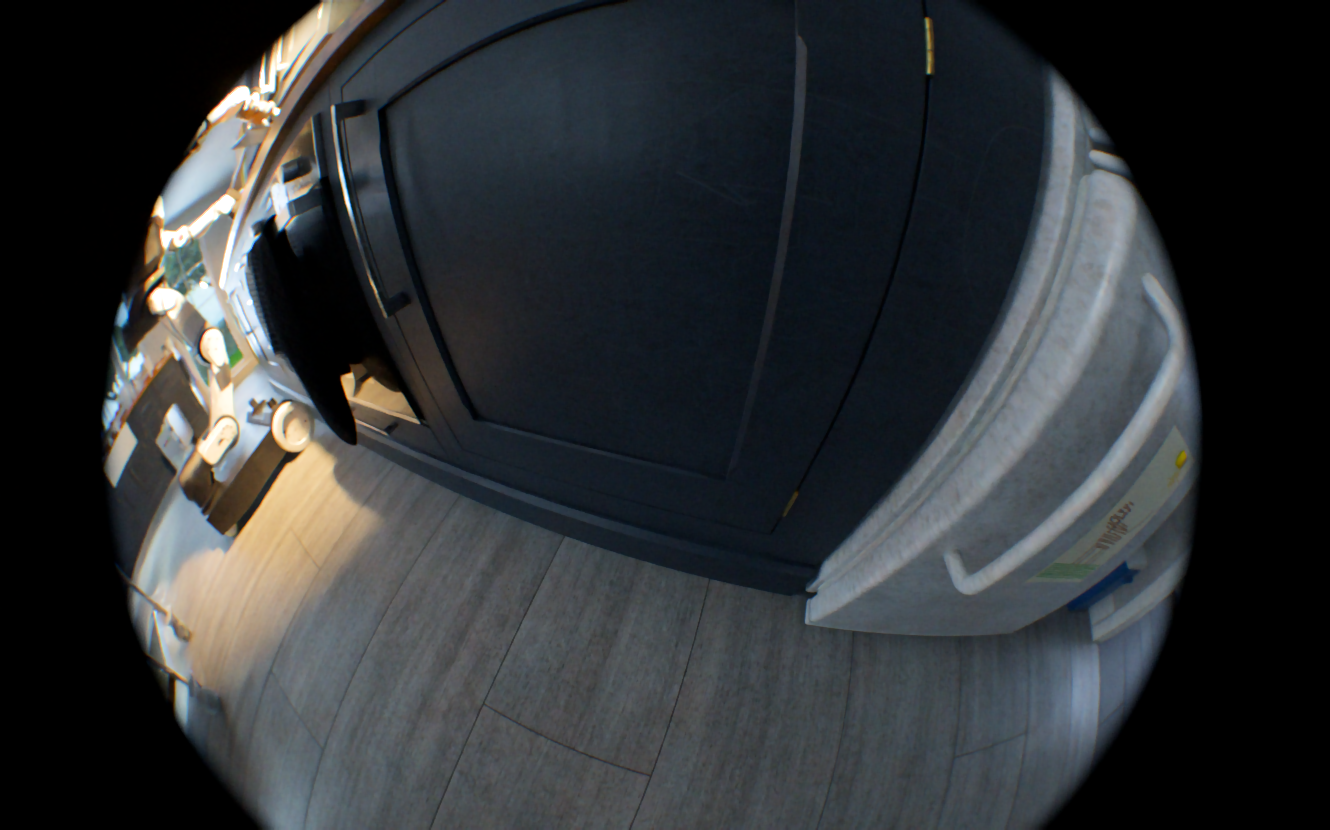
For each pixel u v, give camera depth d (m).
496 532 0.623
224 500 0.420
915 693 0.348
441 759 0.291
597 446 0.418
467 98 0.135
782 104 0.115
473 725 0.352
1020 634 0.339
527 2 0.063
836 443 0.283
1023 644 0.317
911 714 0.321
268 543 0.503
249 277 0.243
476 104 0.141
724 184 0.168
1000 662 0.318
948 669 0.358
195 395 0.793
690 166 0.165
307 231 0.236
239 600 0.338
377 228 0.238
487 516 0.650
